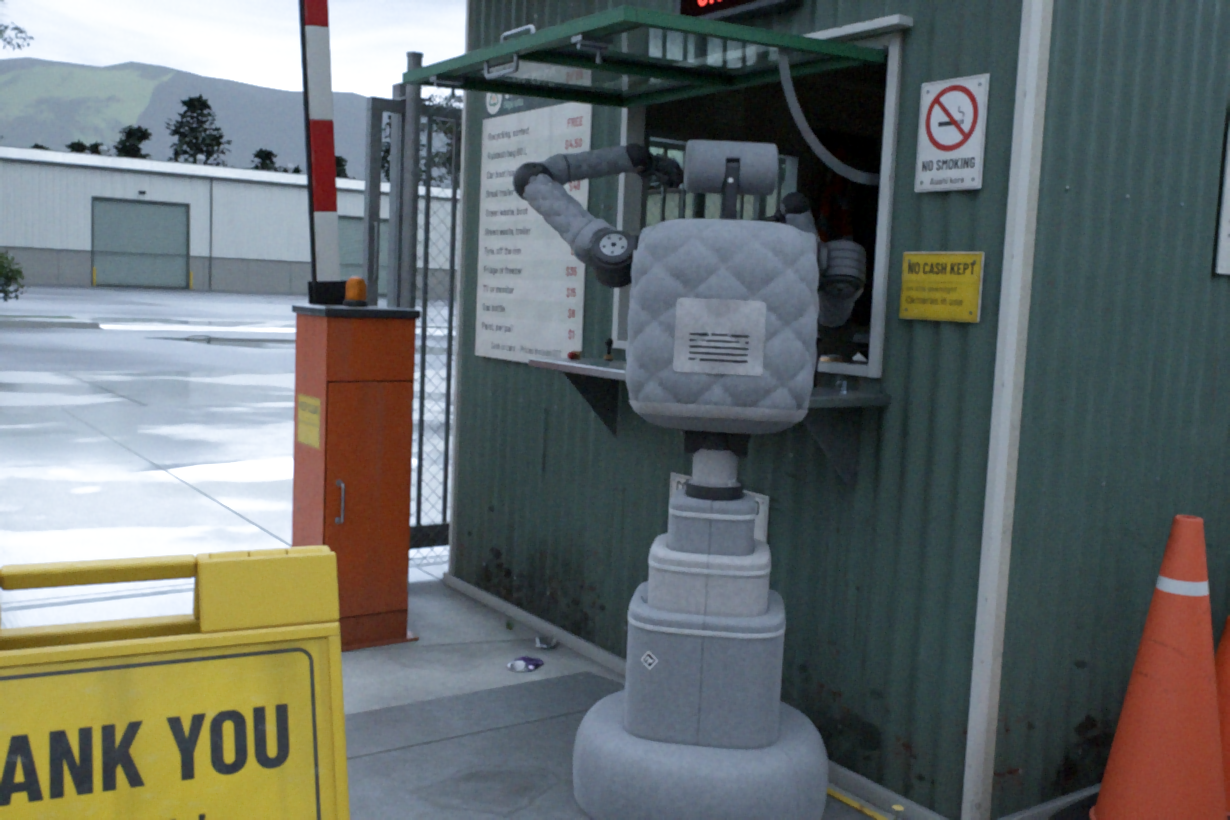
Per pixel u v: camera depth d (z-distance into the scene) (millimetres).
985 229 2479
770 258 2388
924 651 2632
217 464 7180
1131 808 2393
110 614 3973
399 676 3478
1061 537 2628
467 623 4052
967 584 2544
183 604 4130
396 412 3730
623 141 3556
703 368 2402
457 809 2526
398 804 2539
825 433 2719
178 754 1382
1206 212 2843
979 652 2499
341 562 3675
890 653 2719
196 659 1412
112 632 1452
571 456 3848
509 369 4190
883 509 2727
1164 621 2390
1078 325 2579
